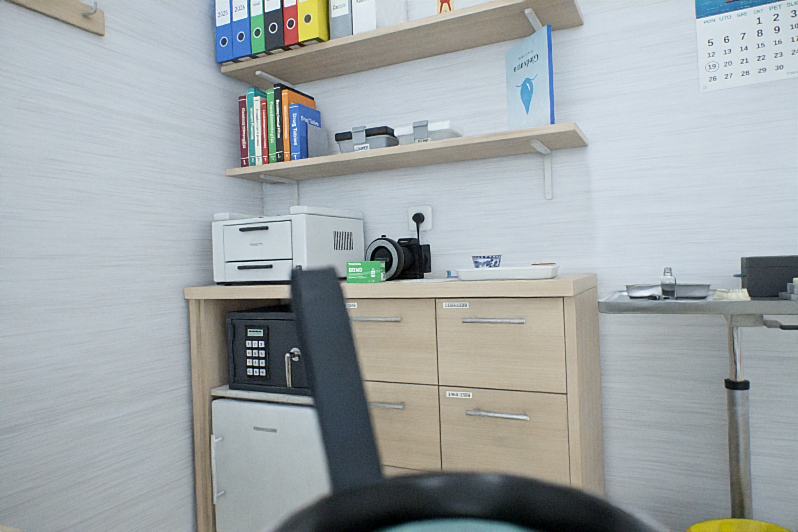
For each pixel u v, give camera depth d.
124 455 1.635
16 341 1.378
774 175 1.486
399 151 1.685
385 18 1.778
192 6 1.928
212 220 1.978
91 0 1.589
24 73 1.417
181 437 1.823
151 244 1.744
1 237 1.356
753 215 1.508
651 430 1.626
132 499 1.654
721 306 1.144
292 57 1.862
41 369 1.430
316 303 0.144
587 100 1.689
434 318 1.456
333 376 0.139
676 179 1.588
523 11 1.580
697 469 1.576
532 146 1.662
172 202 1.823
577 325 1.323
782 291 1.329
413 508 0.134
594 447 1.511
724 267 1.540
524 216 1.777
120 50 1.668
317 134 1.952
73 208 1.521
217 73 2.024
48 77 1.472
